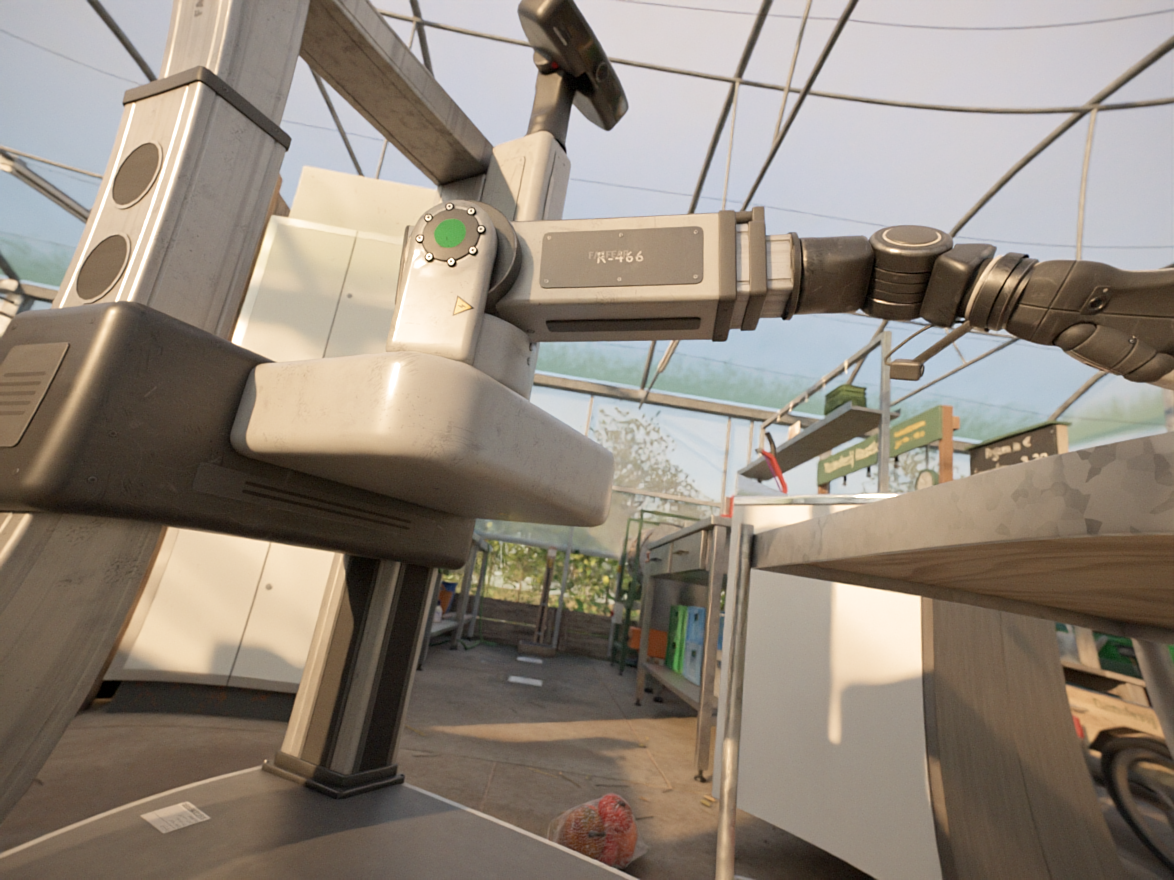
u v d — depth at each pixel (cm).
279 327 232.2
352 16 73.0
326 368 51.5
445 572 320.8
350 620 77.8
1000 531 40.4
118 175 61.0
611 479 69.4
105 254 57.5
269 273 237.5
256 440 53.6
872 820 124.9
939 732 121.1
